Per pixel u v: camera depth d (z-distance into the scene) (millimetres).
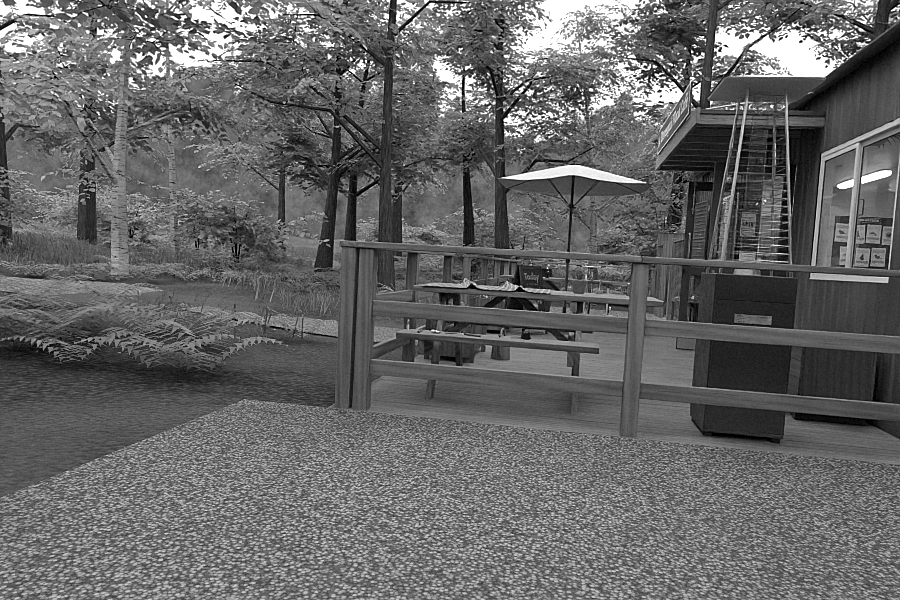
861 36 18687
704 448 3589
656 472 3111
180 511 2337
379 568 1997
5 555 1938
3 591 1742
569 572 2042
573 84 20634
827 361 4351
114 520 2228
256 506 2423
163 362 4668
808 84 3685
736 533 2426
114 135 15404
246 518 2310
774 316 3741
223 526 2233
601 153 16883
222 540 2125
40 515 2232
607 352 7470
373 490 2659
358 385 4006
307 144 21759
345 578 1923
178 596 1770
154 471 2731
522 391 4897
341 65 14467
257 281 11225
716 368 3813
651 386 3721
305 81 13041
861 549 2342
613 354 7323
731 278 3771
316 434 3429
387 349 4911
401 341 5309
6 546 1995
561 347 4137
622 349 7834
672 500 2740
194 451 3027
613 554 2189
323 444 3257
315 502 2496
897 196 4325
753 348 3771
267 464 2904
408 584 1910
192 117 15636
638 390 3709
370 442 3339
